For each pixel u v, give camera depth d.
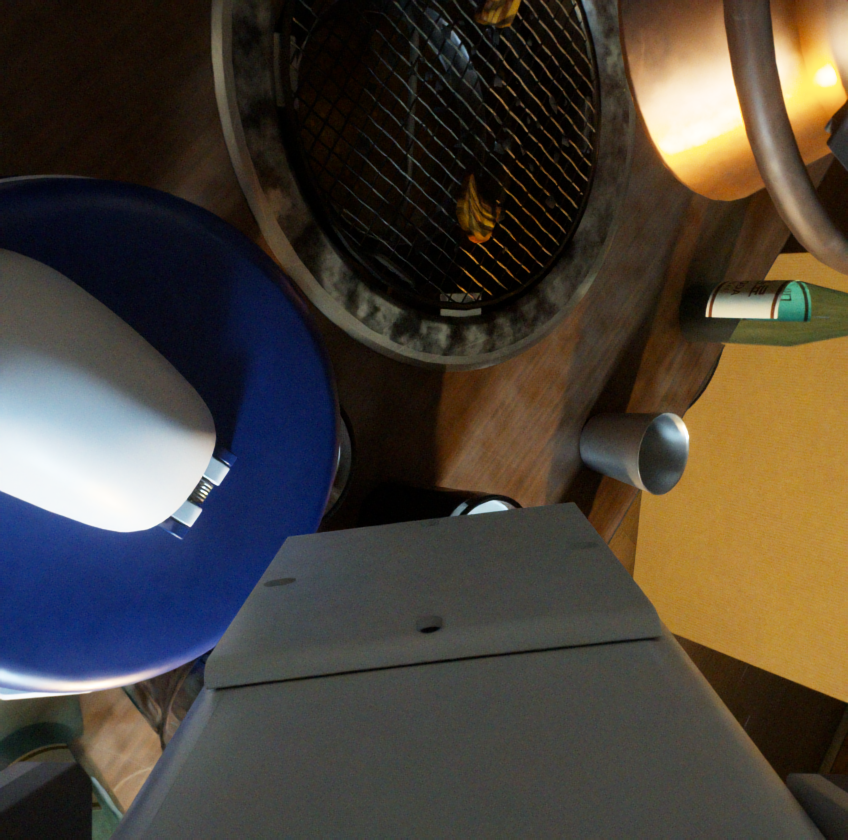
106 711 0.475
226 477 0.215
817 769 2.861
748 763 0.086
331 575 0.153
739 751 0.088
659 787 0.083
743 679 2.430
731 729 0.094
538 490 0.685
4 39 0.396
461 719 0.101
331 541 0.177
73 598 0.195
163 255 0.197
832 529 1.612
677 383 0.789
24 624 0.189
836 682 1.611
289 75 0.491
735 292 0.727
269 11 0.475
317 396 0.230
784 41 0.334
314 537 0.183
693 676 0.107
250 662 0.120
